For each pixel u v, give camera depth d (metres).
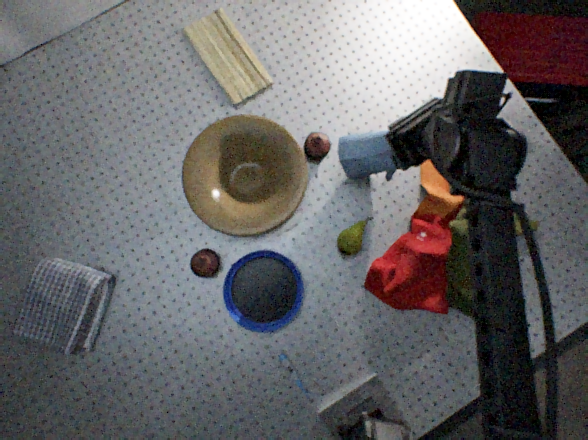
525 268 0.859
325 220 0.867
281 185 0.823
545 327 0.322
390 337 0.832
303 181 0.810
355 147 0.740
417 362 0.825
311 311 0.837
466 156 0.391
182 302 0.835
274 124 0.827
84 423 0.796
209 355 0.820
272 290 0.836
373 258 0.856
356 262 0.854
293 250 0.855
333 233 0.863
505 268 0.351
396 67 0.924
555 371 0.307
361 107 0.907
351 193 0.877
